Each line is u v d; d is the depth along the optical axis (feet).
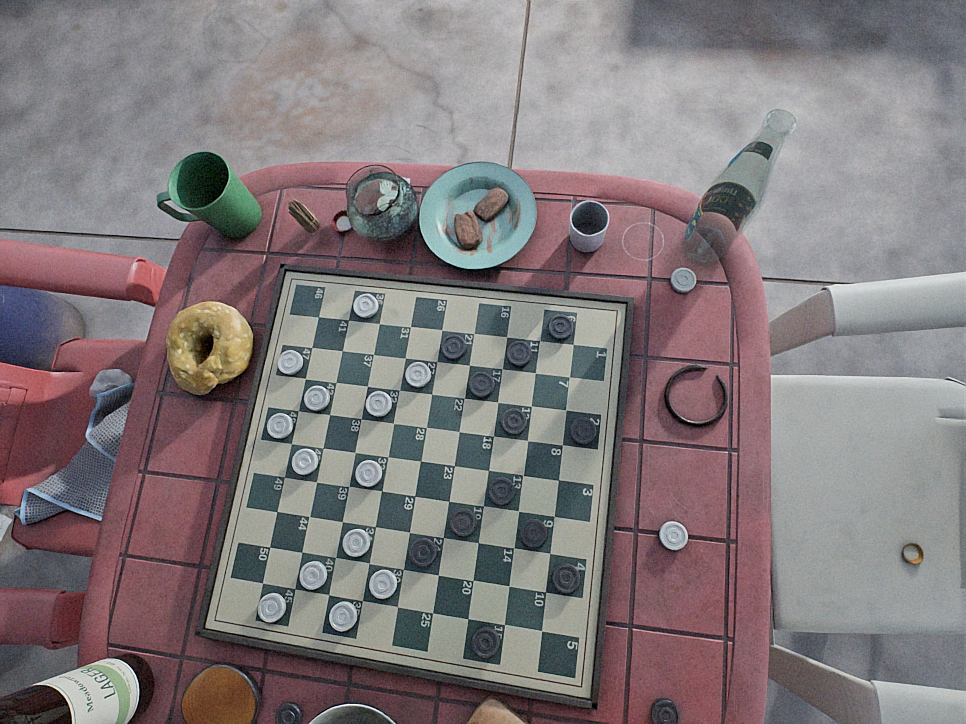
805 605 2.784
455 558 2.060
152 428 2.327
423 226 2.362
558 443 2.121
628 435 2.143
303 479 2.179
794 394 3.023
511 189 2.374
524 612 1.996
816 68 5.011
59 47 5.895
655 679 1.943
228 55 5.654
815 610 2.774
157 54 5.745
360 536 2.088
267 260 2.462
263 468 2.204
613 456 2.083
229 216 2.312
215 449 2.281
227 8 5.798
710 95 5.046
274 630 2.060
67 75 5.795
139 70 5.719
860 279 4.538
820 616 2.765
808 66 5.023
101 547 2.231
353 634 2.031
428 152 5.177
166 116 5.551
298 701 2.033
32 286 2.722
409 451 2.166
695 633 1.968
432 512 2.105
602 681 1.957
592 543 2.028
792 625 2.775
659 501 2.077
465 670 1.970
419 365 2.219
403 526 2.103
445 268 2.370
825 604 2.776
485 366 2.216
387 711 1.998
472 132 5.183
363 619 2.040
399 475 2.149
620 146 5.011
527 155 5.075
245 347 2.286
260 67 5.581
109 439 3.213
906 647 3.909
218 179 2.406
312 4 5.705
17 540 3.281
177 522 2.226
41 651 4.457
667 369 2.187
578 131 5.084
